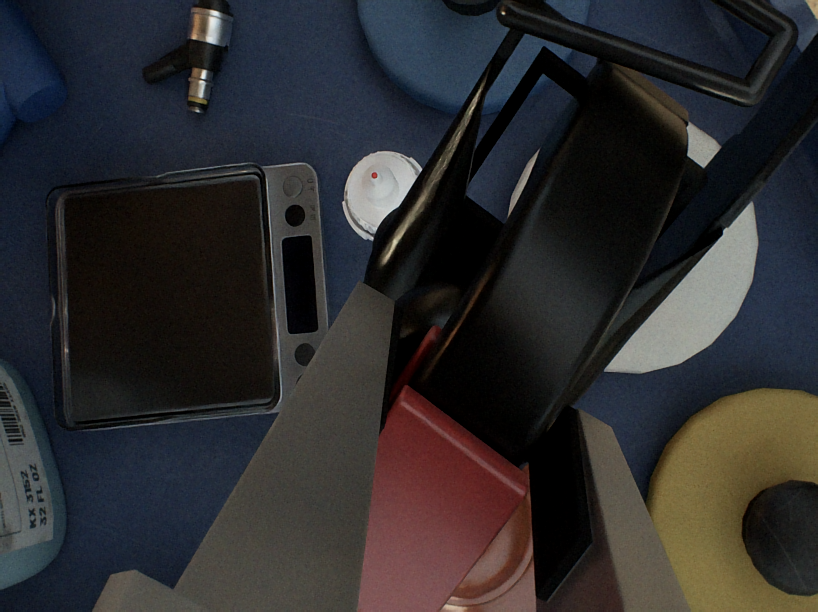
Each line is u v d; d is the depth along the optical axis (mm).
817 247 452
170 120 488
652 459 450
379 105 479
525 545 392
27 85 468
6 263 489
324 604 96
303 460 113
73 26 498
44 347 483
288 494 107
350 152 478
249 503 102
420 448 139
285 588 94
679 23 469
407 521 142
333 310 471
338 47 484
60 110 494
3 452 423
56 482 462
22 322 485
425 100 465
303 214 468
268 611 91
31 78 468
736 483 423
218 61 478
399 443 139
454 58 455
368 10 463
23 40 474
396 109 478
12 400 449
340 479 114
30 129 495
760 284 453
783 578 391
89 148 491
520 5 164
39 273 487
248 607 90
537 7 177
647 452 450
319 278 465
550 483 159
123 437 474
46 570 471
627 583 130
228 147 484
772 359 449
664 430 451
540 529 155
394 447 140
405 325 167
